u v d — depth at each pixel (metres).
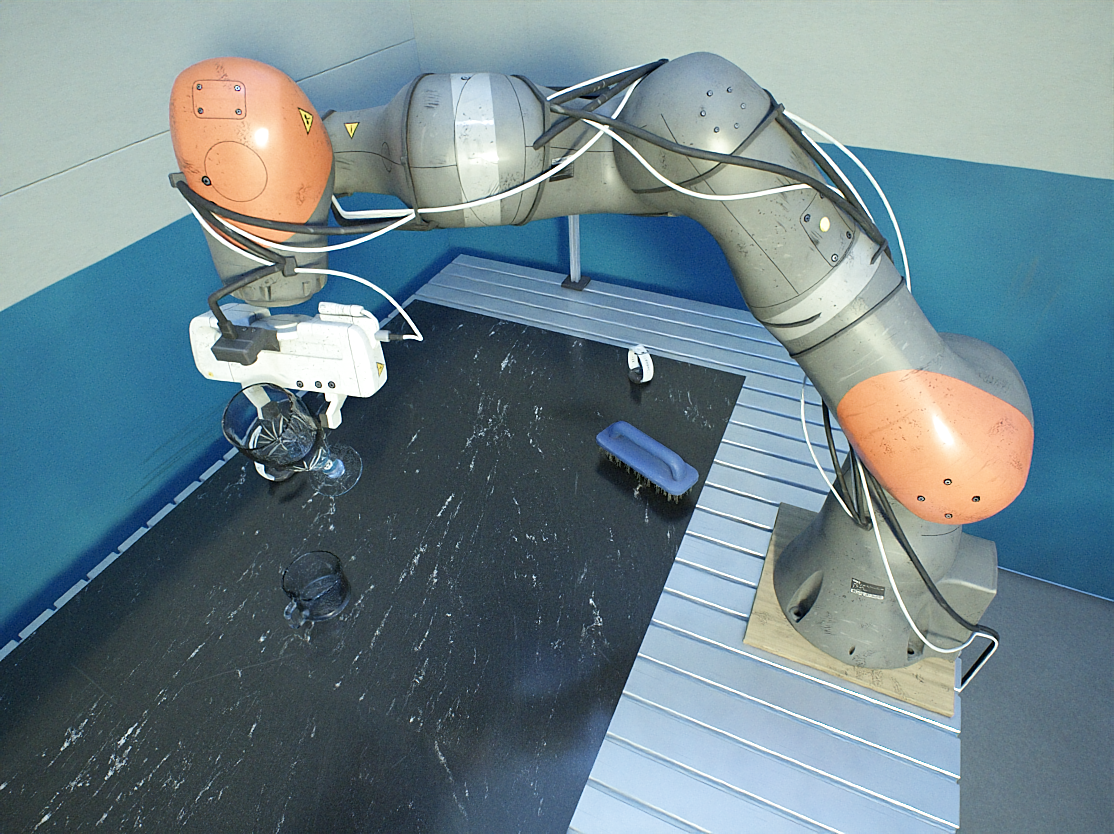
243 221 0.532
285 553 1.049
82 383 1.140
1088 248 1.340
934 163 1.368
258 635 0.938
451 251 2.116
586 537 1.056
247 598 0.986
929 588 0.797
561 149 0.571
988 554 0.817
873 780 0.768
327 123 0.630
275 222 0.541
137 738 0.828
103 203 1.093
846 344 0.621
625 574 1.000
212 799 0.771
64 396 1.116
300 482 1.168
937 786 0.760
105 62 1.037
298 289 0.592
